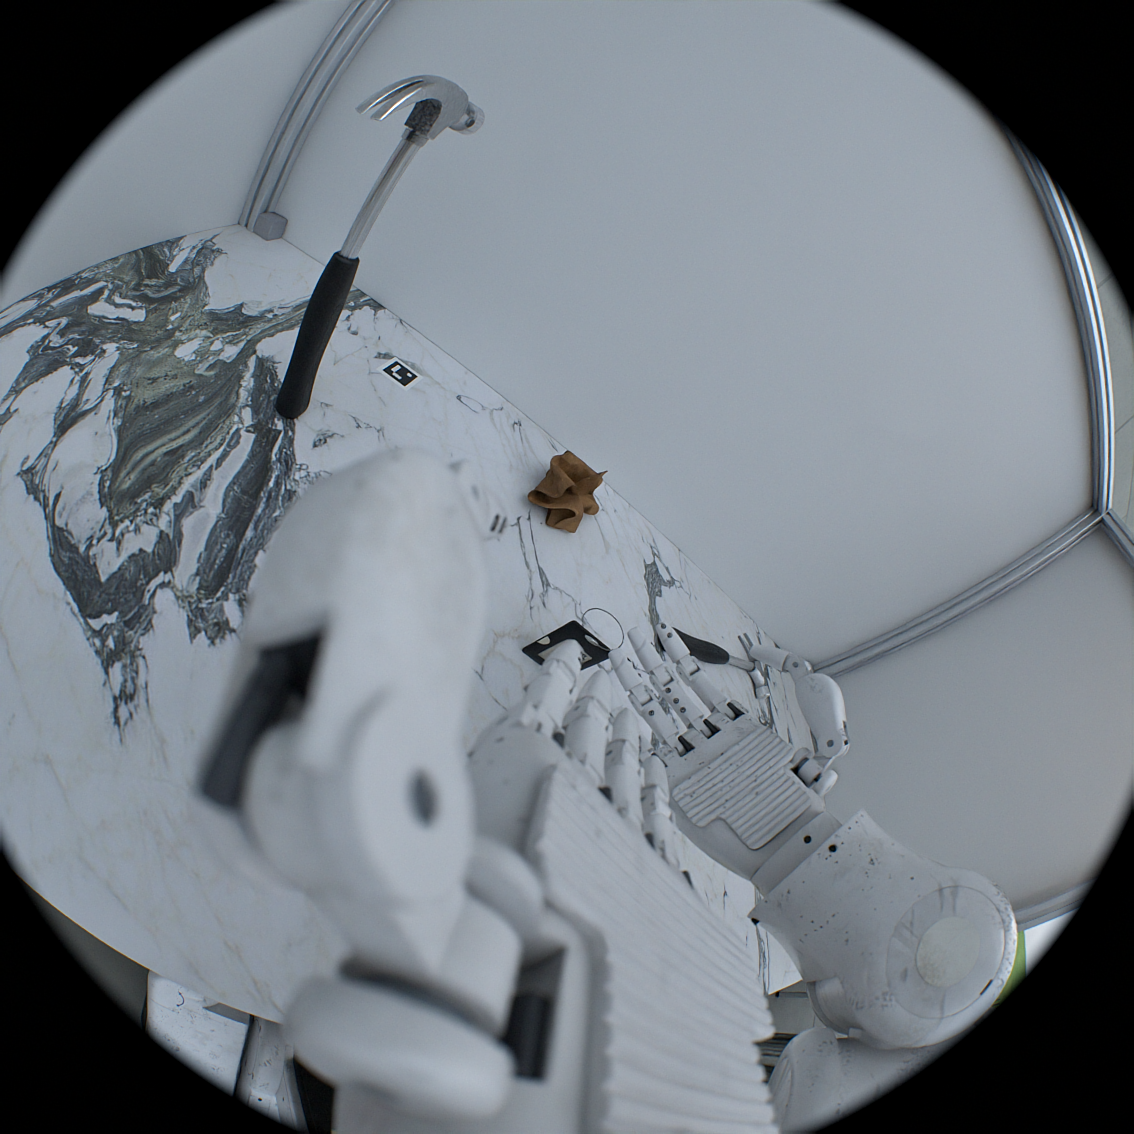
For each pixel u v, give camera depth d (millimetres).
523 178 373
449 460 460
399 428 430
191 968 94
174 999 164
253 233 399
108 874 92
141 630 180
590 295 477
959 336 353
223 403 288
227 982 103
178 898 117
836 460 557
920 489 540
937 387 419
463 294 499
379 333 486
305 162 348
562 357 547
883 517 600
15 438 122
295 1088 134
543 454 601
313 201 397
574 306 491
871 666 818
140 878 107
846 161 259
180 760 165
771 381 503
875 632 804
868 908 87
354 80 256
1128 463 316
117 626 167
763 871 140
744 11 142
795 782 172
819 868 114
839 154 256
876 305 379
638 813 102
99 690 142
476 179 378
